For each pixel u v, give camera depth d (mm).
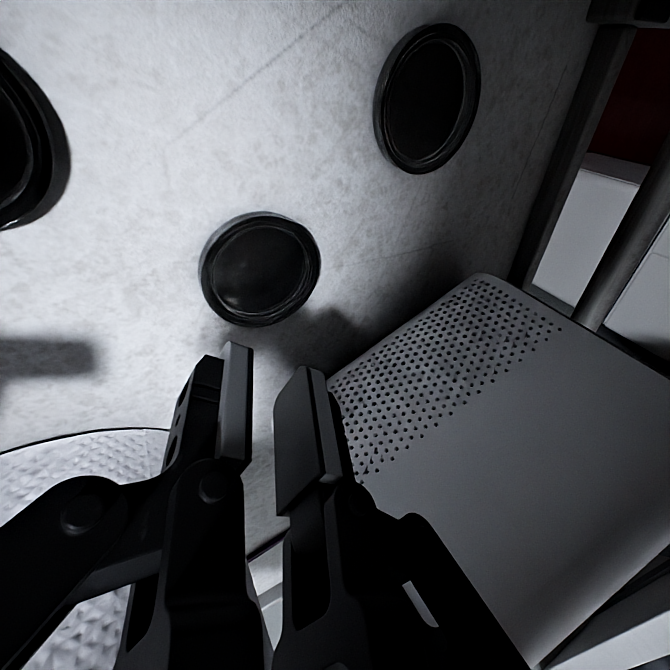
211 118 116
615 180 844
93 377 147
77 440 153
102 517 51
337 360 219
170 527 56
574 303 990
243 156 128
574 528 122
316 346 202
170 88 107
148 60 101
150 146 113
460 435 151
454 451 148
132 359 151
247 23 107
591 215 895
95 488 53
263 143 128
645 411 134
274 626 429
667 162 222
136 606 61
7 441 144
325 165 145
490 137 179
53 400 144
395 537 83
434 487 142
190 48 104
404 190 171
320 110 132
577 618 120
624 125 1531
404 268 202
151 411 171
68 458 146
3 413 137
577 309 301
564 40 168
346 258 177
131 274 131
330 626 64
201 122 116
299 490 86
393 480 149
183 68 106
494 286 193
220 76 111
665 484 123
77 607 109
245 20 107
